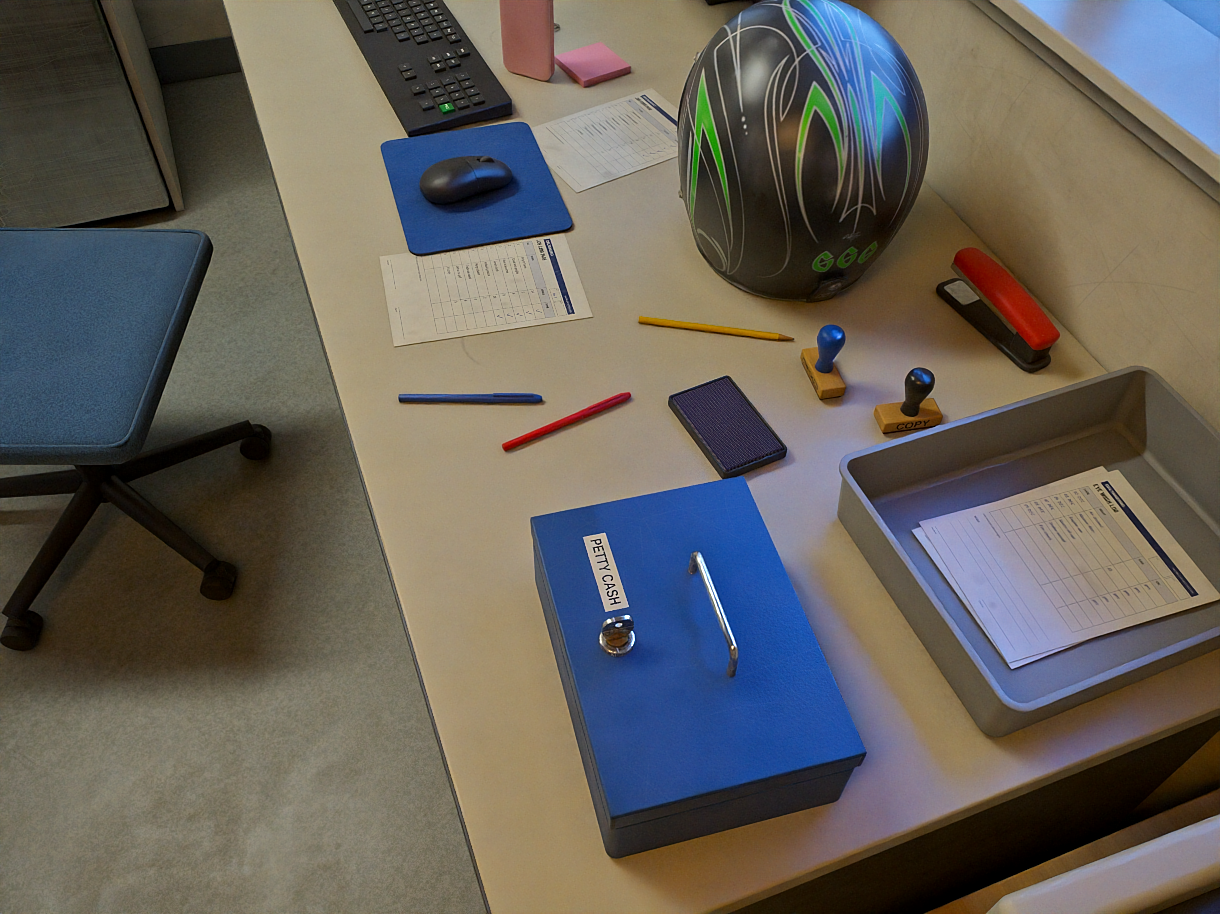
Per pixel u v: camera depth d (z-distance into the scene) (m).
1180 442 0.944
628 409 1.009
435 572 0.883
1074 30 0.945
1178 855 0.556
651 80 1.399
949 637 0.792
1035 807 0.919
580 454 0.971
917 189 1.027
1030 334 1.029
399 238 1.171
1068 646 0.844
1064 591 0.877
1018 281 1.146
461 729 0.791
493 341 1.066
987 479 0.959
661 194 1.235
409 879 1.438
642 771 0.684
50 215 2.244
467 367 1.041
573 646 0.743
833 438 0.991
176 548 1.686
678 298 1.115
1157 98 0.872
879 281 1.141
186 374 2.053
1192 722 0.822
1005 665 0.835
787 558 0.900
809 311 1.106
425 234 1.169
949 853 0.931
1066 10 0.969
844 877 0.850
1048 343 1.027
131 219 2.365
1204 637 0.777
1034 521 0.924
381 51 1.407
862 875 0.869
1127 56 0.916
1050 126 1.050
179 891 1.421
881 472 0.915
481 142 1.288
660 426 0.996
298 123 1.315
